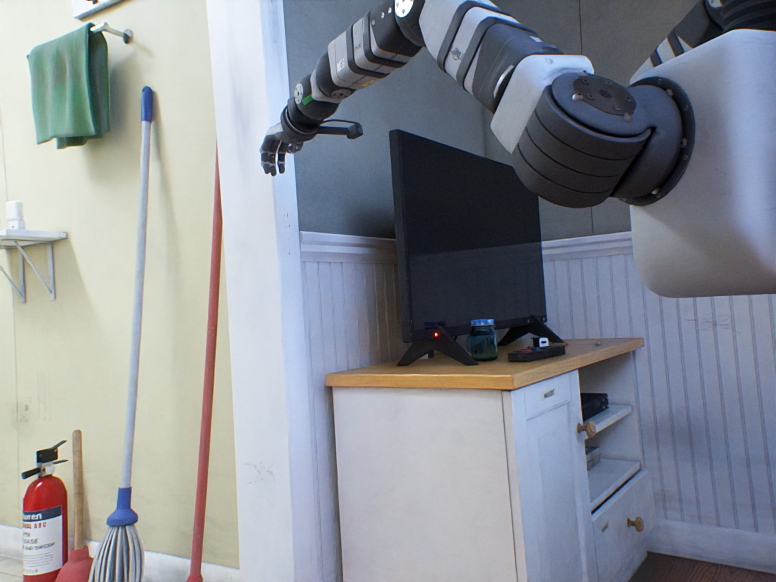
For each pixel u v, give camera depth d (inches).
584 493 56.05
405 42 34.34
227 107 55.06
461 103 80.90
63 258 83.26
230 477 67.66
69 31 81.58
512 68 26.25
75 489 74.42
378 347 62.69
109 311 78.44
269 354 52.78
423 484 49.96
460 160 60.94
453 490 48.56
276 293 52.32
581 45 78.94
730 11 28.12
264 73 52.73
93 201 79.85
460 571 48.34
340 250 58.34
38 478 78.84
